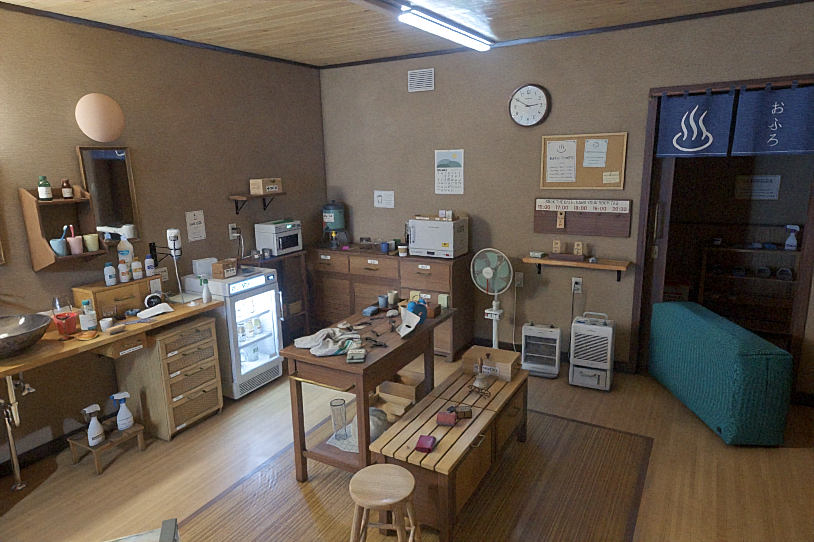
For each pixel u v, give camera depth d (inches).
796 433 124.25
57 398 123.38
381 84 179.76
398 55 173.13
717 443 120.44
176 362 125.77
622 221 149.04
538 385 150.59
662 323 145.12
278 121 175.70
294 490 107.04
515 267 168.37
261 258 164.59
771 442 117.27
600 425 128.62
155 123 137.98
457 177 172.28
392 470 84.04
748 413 114.69
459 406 100.25
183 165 146.08
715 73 132.40
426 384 121.24
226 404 144.43
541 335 154.14
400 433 94.66
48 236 118.55
